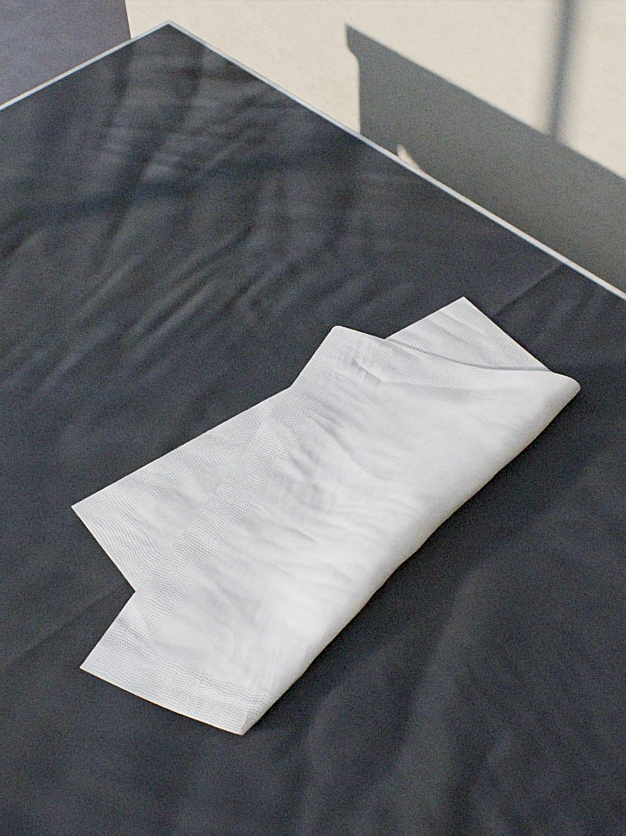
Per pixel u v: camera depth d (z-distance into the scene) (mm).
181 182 950
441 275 875
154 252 902
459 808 632
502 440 756
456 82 1076
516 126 1051
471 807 632
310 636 683
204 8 1299
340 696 674
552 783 638
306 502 753
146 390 819
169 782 647
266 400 808
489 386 798
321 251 896
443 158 1143
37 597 722
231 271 886
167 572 726
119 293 877
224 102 1011
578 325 839
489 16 1006
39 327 859
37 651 699
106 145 983
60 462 784
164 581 722
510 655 685
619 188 1001
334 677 681
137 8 1397
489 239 896
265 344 840
